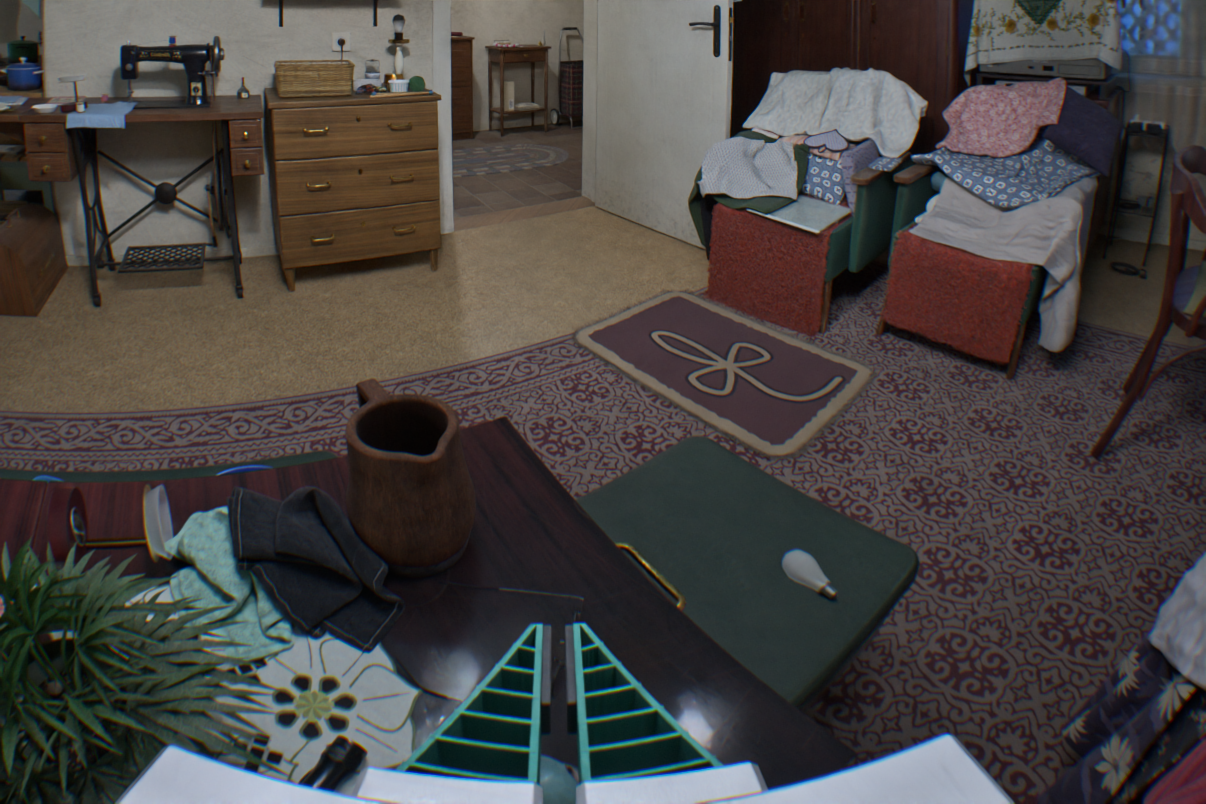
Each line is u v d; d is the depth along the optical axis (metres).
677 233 2.693
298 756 0.171
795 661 0.350
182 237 2.193
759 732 0.199
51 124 1.608
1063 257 1.170
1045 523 0.654
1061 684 0.274
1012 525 0.694
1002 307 1.263
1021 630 0.423
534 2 5.614
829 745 0.169
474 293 2.159
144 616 0.218
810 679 0.320
